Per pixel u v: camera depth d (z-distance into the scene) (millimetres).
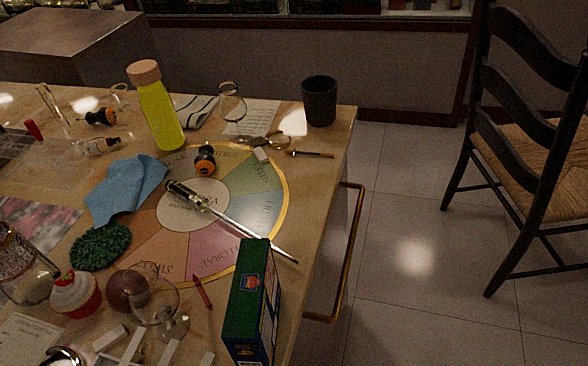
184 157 835
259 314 419
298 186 734
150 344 535
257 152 805
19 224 736
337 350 1346
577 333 1341
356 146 2220
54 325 571
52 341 552
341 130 849
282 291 574
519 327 1379
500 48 1899
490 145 1235
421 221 1776
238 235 661
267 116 919
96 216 728
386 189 1947
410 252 1660
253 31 2193
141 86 742
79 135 946
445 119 2225
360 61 2134
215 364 506
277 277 544
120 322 564
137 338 524
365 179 2015
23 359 537
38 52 1561
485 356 1320
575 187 1224
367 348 1383
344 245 1162
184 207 724
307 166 773
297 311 549
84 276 570
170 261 635
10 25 1862
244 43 2264
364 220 1815
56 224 726
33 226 728
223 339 403
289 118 904
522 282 1504
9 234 519
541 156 1344
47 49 1574
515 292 1477
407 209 1837
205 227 682
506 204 1317
